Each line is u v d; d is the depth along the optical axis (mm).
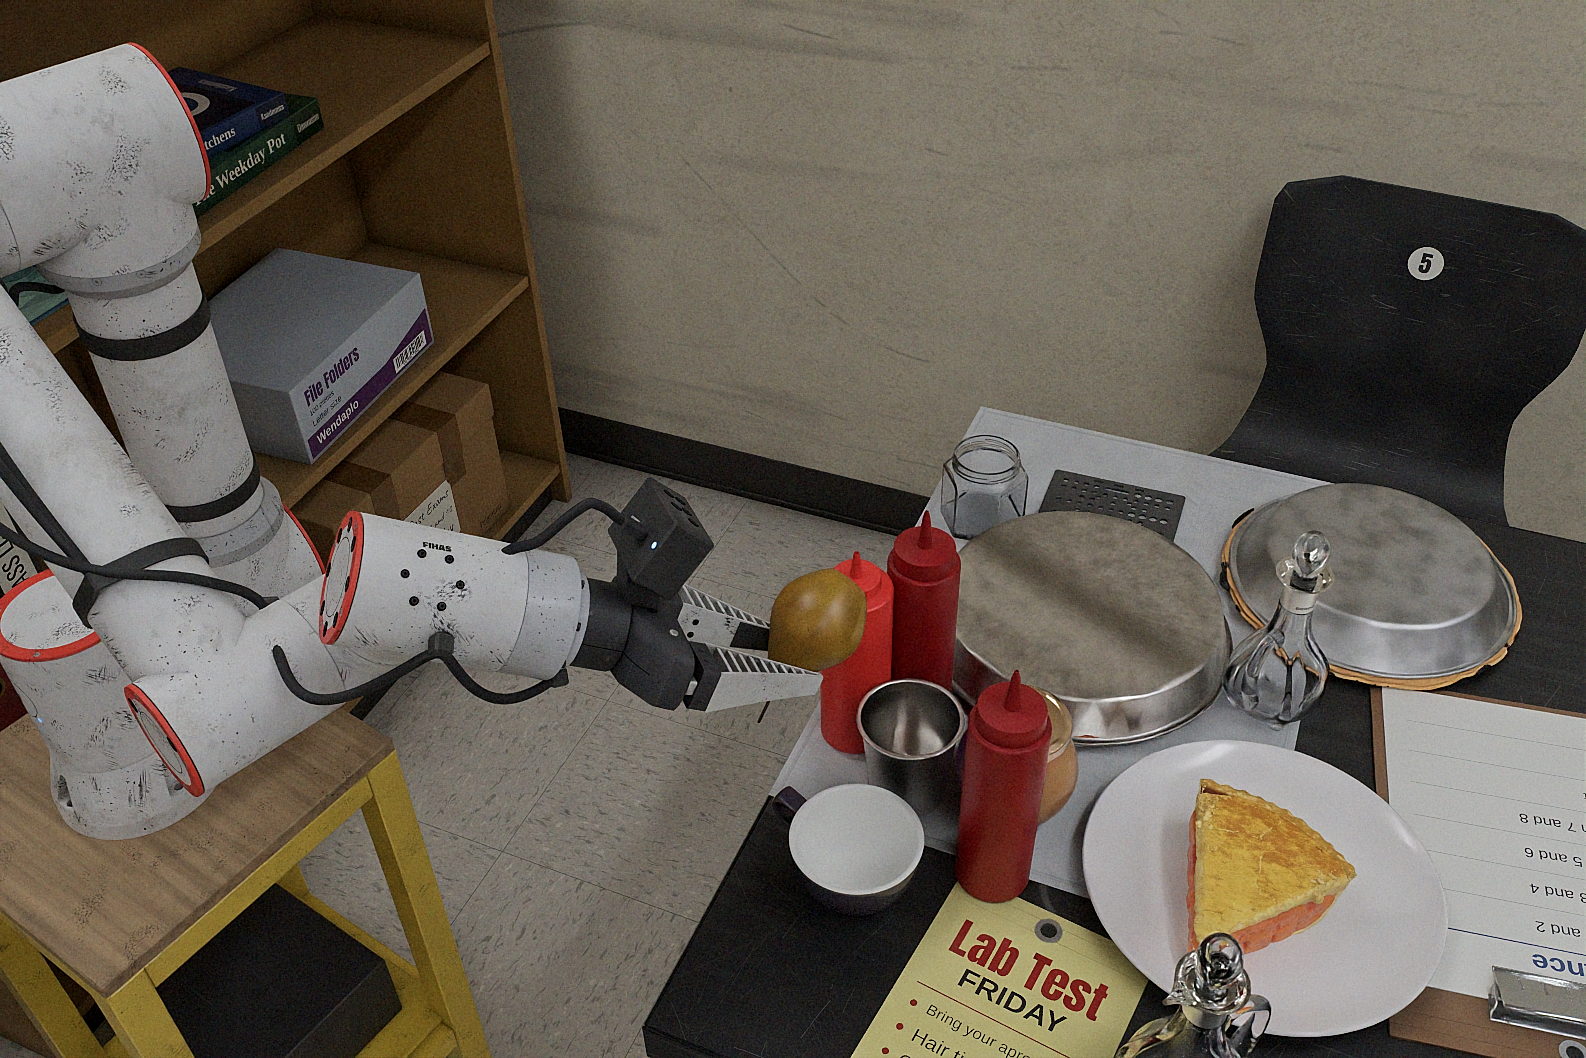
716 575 2394
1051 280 2038
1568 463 1896
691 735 2123
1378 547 1223
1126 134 1860
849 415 2344
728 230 2211
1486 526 1315
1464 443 1780
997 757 915
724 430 2478
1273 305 1808
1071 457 1408
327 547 2010
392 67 1937
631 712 2161
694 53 2042
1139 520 1326
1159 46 1773
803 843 1019
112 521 855
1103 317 2041
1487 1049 917
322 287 2003
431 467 2155
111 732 1192
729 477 2539
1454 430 1781
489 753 2105
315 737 1335
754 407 2417
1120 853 1032
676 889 1914
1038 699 926
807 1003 958
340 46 1998
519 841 1981
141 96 964
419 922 1478
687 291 2319
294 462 1887
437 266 2276
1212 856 974
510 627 832
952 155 1979
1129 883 1013
